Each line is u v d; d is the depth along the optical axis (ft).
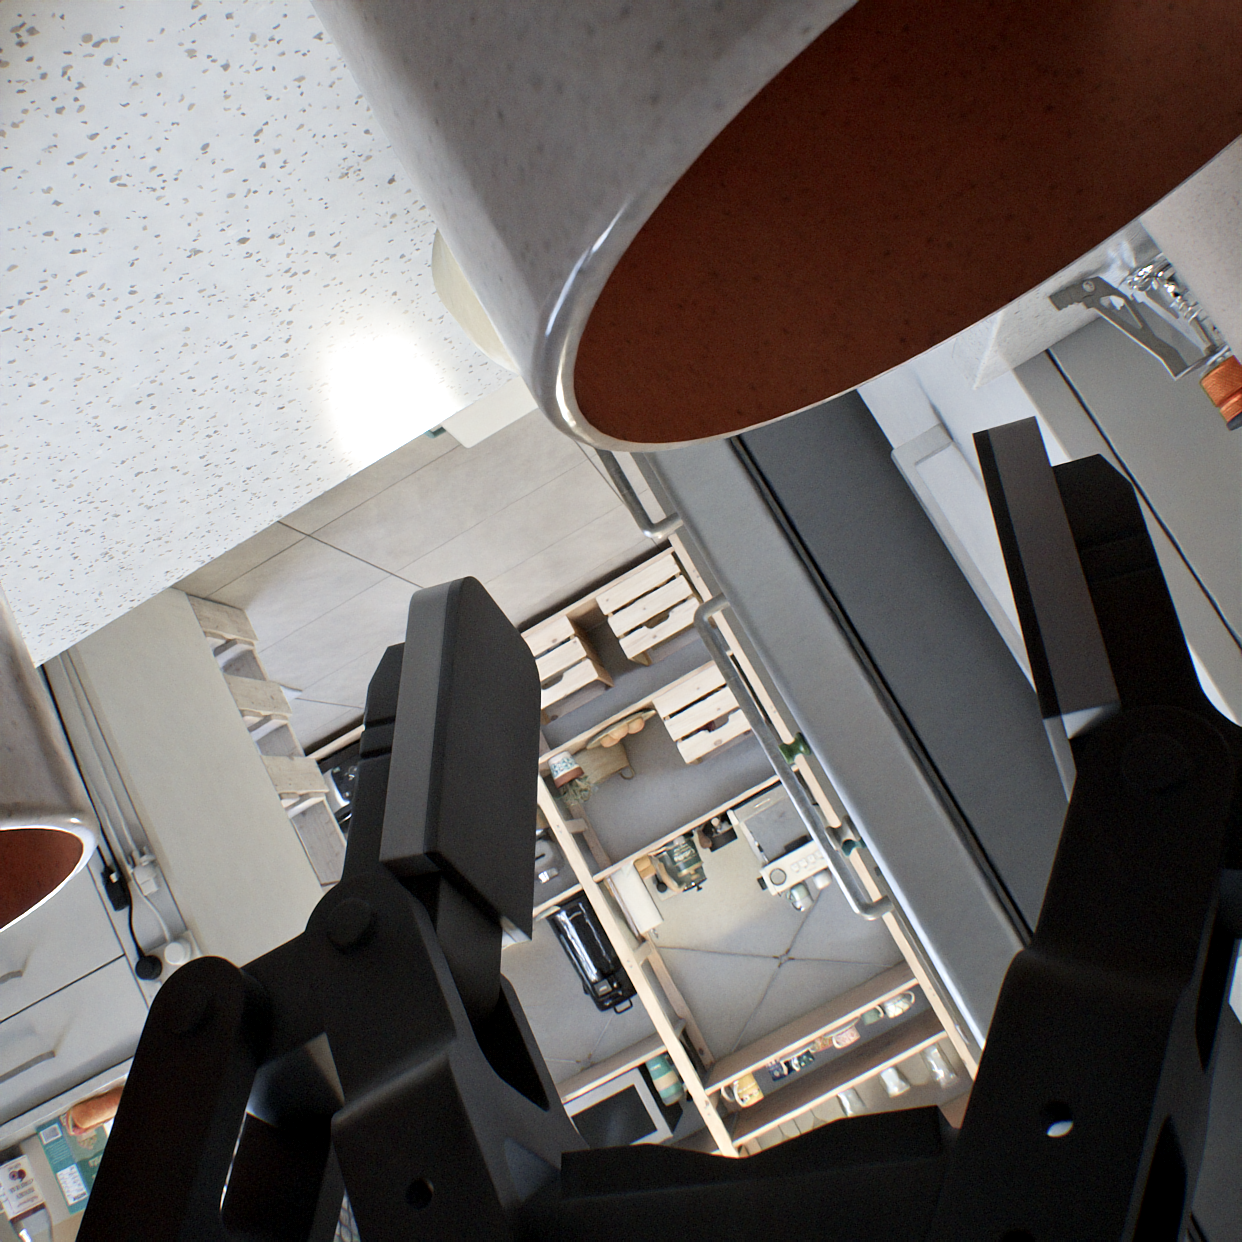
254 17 0.539
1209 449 1.841
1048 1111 0.297
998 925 3.112
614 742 16.126
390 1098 0.366
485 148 0.269
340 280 0.765
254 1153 0.465
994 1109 0.296
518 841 0.499
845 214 0.449
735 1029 16.286
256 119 0.599
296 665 12.946
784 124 0.460
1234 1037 2.948
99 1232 0.395
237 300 0.729
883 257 0.443
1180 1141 0.323
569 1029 16.708
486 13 0.254
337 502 9.646
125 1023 7.190
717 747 16.793
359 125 0.642
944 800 3.232
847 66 0.460
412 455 9.552
